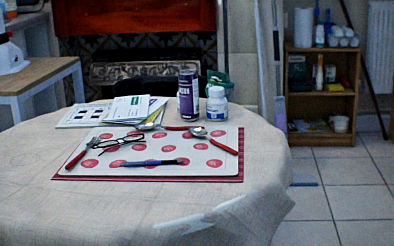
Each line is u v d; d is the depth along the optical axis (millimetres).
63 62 1715
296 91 2883
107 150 1083
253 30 2593
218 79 1315
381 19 2838
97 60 2941
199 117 1293
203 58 3001
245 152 1061
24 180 964
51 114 1361
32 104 2514
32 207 852
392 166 2669
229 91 2541
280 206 936
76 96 1831
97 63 2924
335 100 3134
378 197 2347
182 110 1250
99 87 2979
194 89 1228
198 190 903
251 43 2620
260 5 2547
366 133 3162
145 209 843
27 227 794
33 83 1469
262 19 2574
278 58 2475
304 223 2164
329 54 3028
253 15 2564
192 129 1164
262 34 2603
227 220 844
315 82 2907
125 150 1079
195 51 2867
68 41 2863
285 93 2870
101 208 850
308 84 2893
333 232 2080
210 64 3011
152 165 998
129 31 2630
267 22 2577
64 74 1682
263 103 2625
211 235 844
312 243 2011
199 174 950
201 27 2569
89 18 2623
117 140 1138
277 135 1130
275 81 2692
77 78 1802
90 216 823
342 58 3029
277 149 1058
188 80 1214
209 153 1045
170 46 2992
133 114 1277
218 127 1194
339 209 2262
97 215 826
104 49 3037
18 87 1411
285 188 1014
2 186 923
